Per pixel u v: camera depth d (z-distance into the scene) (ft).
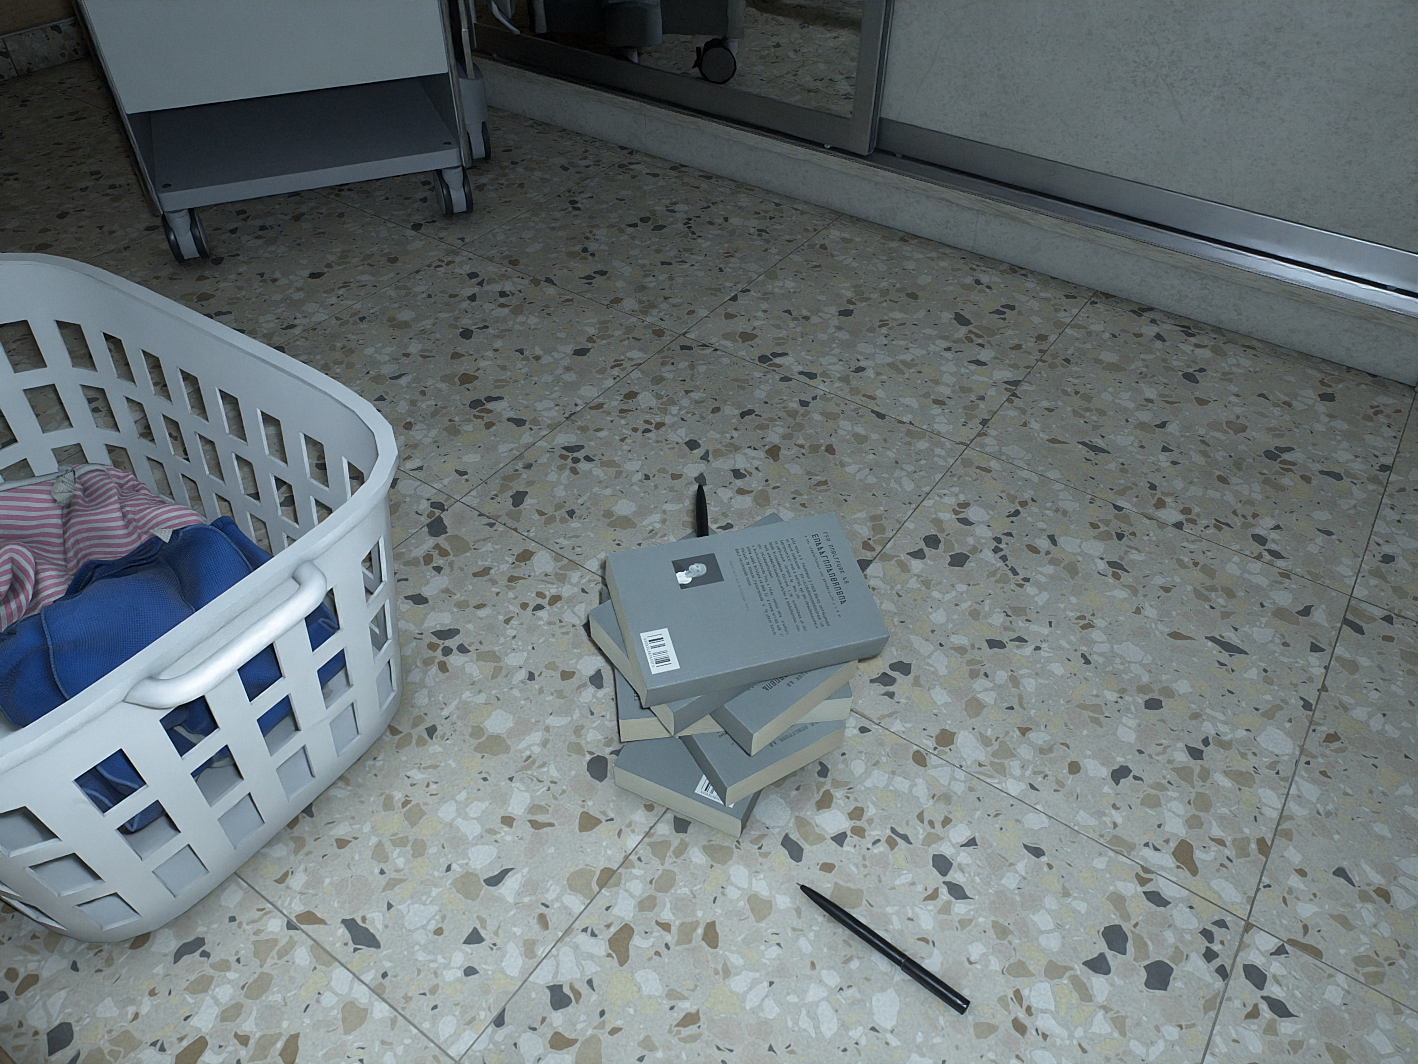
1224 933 2.414
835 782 2.709
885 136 4.933
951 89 4.628
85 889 2.141
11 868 2.002
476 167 5.545
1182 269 4.356
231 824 2.587
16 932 2.389
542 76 5.773
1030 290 4.624
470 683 2.942
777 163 5.237
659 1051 2.208
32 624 2.179
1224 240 4.303
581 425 3.850
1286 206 4.105
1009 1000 2.295
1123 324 4.416
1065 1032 2.245
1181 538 3.420
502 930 2.404
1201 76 4.023
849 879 2.506
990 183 4.725
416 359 4.169
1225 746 2.805
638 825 2.610
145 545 2.315
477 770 2.727
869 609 2.391
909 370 4.142
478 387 4.027
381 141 4.855
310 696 2.402
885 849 2.567
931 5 4.472
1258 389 4.065
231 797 2.329
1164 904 2.466
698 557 2.413
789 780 2.713
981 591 3.231
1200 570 3.309
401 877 2.500
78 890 2.137
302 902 2.450
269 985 2.304
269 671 2.444
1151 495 3.583
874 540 3.400
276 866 2.518
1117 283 4.555
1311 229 4.090
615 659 2.464
